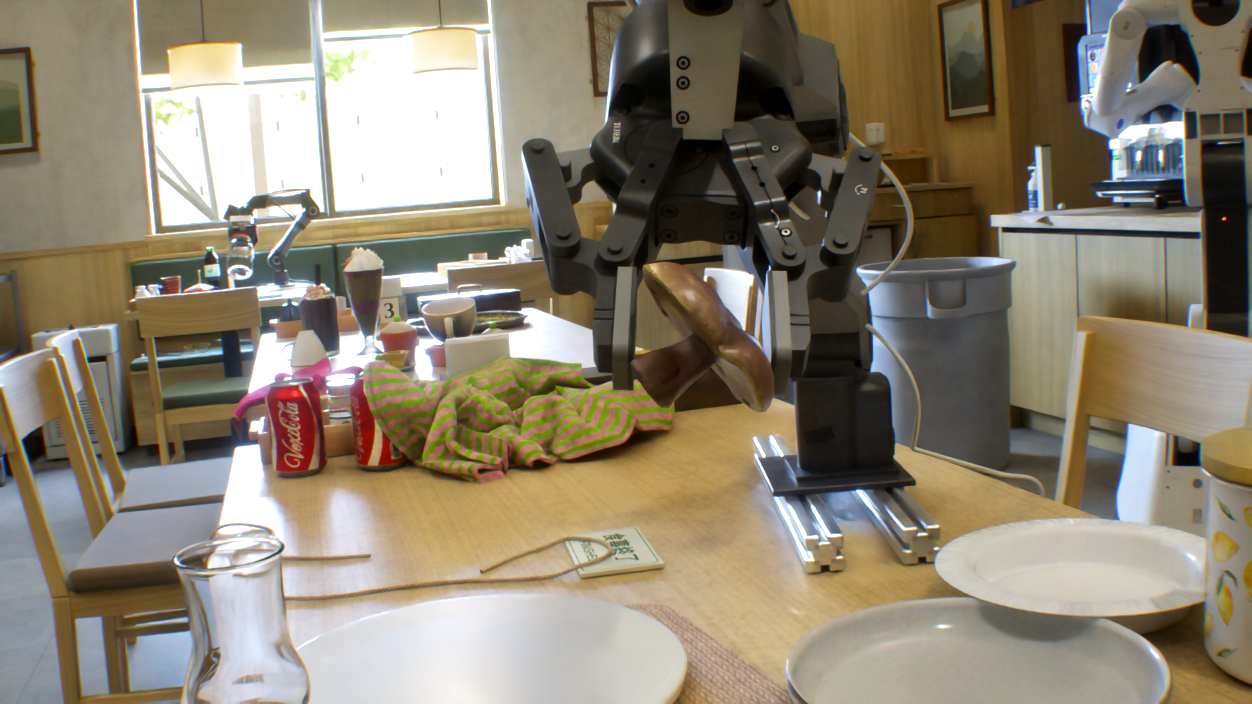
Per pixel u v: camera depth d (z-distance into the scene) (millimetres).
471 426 1341
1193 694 601
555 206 403
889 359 3788
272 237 5533
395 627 781
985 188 6086
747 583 866
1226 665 607
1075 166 5948
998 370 3724
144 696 1977
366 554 996
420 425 1316
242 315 3841
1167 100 3037
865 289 980
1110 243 3712
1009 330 4338
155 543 2072
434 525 1088
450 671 700
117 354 5173
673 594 855
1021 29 5786
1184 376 1411
